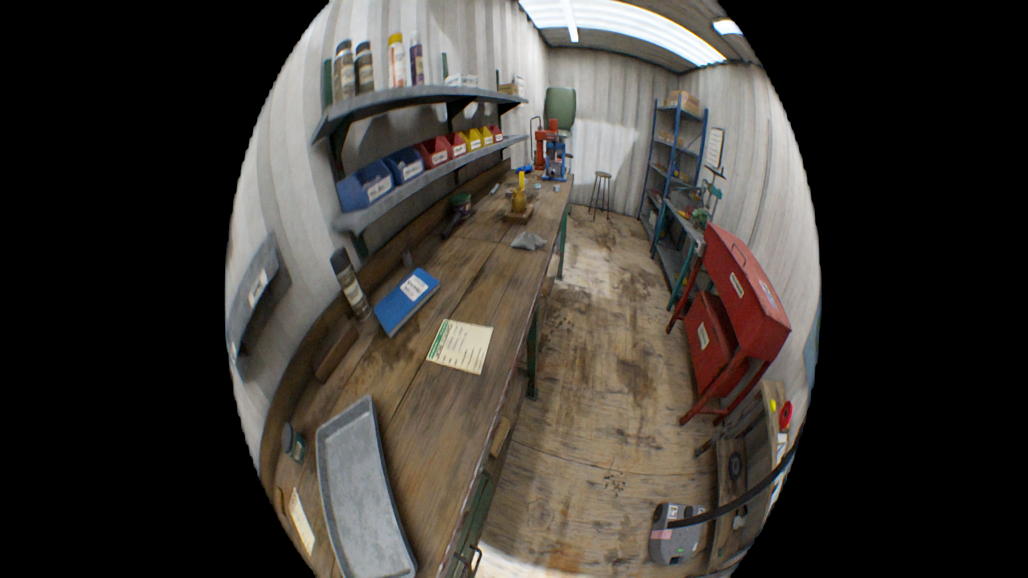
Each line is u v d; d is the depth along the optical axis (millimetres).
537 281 575
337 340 377
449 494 237
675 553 373
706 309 980
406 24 357
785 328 275
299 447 171
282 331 237
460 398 352
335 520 128
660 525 547
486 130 876
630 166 2771
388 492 197
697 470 725
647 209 2768
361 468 227
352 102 220
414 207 782
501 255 674
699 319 1059
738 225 915
